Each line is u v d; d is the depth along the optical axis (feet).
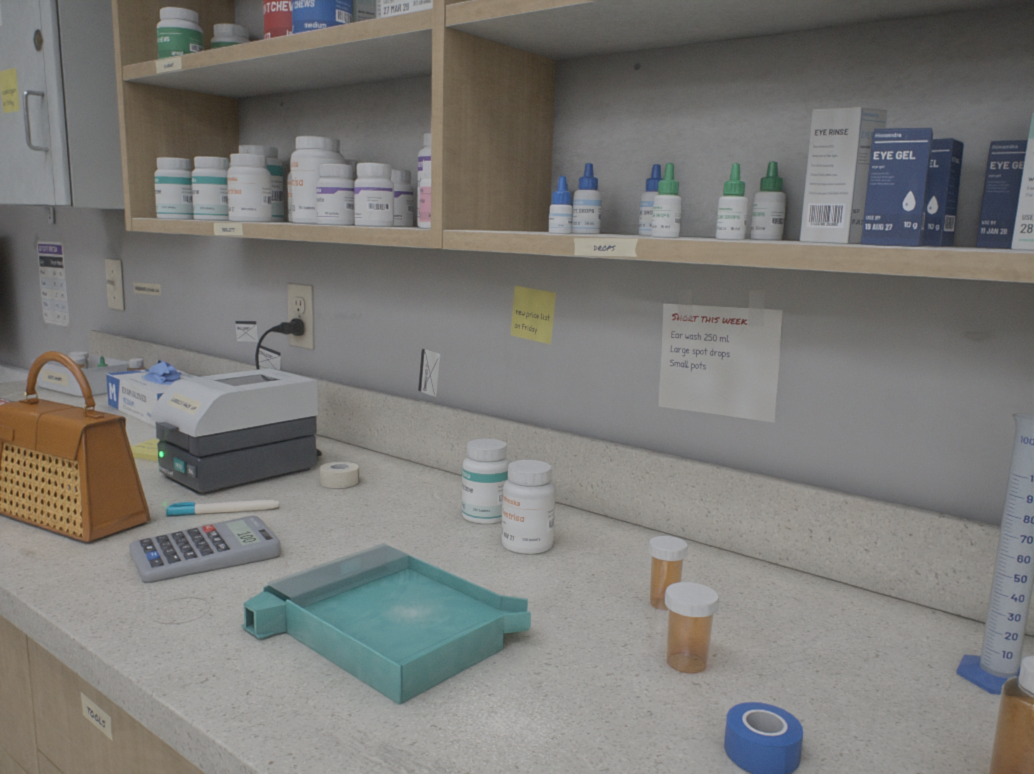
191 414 3.623
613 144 3.322
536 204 3.474
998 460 2.638
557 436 3.638
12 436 3.237
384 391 4.426
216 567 2.885
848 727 2.079
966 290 2.629
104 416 3.161
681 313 3.257
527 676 2.269
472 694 2.169
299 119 4.515
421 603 2.542
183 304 5.572
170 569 2.798
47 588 2.709
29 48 4.508
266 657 2.326
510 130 3.269
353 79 4.056
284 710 2.078
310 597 2.497
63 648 2.460
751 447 3.158
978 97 2.513
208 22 4.629
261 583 2.794
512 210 3.353
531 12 2.673
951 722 2.114
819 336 2.939
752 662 2.379
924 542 2.739
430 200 3.196
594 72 3.331
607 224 3.390
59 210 6.533
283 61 3.643
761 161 2.956
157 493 3.661
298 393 3.922
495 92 3.165
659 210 2.608
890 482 2.856
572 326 3.601
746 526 3.132
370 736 1.984
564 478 3.646
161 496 3.623
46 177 4.596
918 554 2.756
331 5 3.509
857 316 2.848
